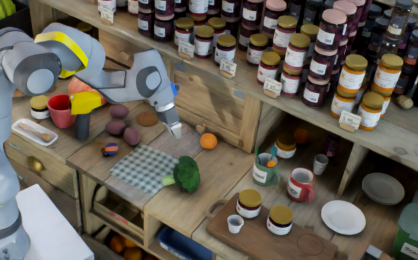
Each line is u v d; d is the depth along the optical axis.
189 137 2.078
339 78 1.700
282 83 1.813
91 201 2.104
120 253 2.239
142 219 2.094
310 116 1.761
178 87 1.779
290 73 1.772
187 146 2.037
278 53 1.860
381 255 1.599
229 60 1.914
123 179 1.874
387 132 1.726
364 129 1.717
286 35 1.808
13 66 1.269
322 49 1.654
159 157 1.976
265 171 1.850
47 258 1.641
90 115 2.132
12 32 1.340
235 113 1.972
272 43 1.947
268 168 1.841
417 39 1.731
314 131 2.170
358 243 1.630
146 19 2.021
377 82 1.702
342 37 1.695
